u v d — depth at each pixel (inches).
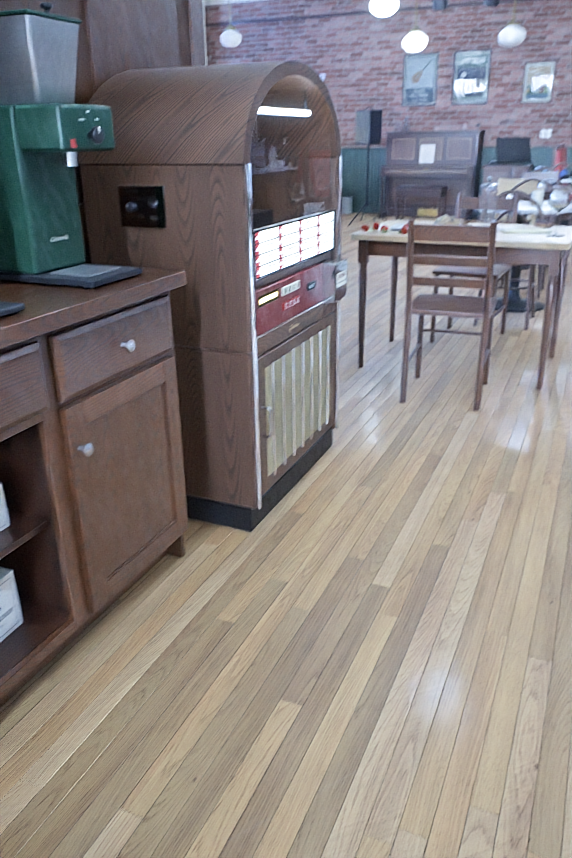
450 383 147.69
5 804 55.12
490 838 52.00
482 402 136.96
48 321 56.26
